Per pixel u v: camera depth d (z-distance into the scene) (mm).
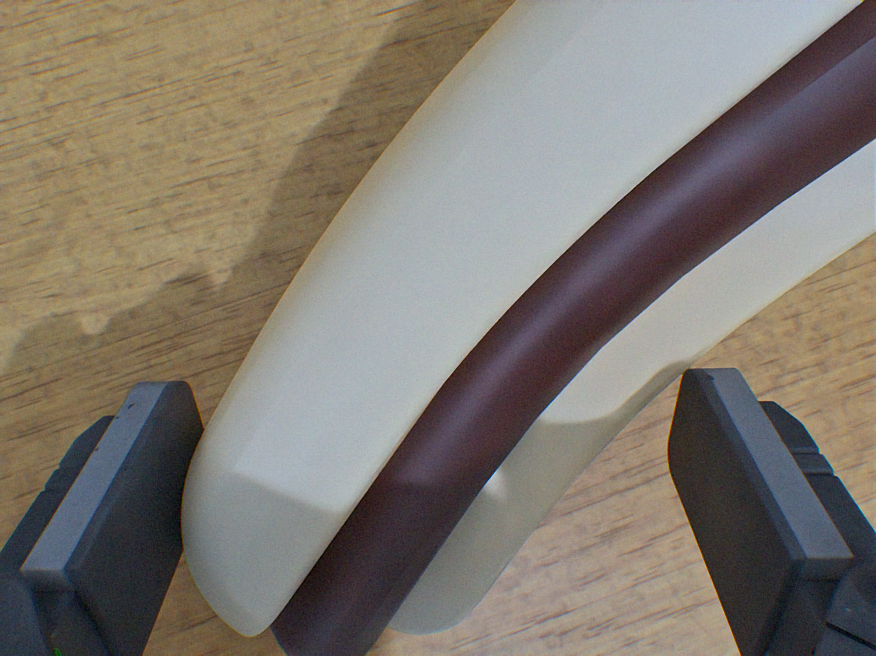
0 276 180
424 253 78
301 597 103
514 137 73
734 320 101
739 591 85
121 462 88
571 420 110
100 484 85
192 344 180
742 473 84
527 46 73
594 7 69
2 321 179
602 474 180
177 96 187
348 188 186
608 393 108
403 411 82
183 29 189
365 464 84
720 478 91
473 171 75
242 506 88
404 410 82
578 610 176
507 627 175
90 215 183
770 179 81
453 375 95
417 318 79
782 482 81
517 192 73
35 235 182
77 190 183
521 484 113
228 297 182
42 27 188
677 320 103
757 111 77
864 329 187
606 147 70
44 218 182
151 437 93
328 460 84
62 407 177
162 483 96
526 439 111
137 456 89
